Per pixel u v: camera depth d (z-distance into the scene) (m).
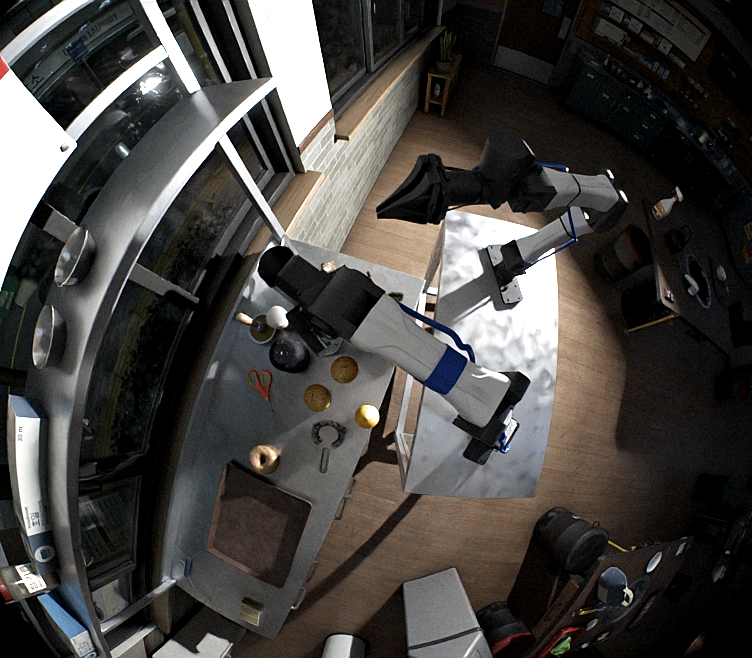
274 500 0.599
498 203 0.362
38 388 0.145
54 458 0.121
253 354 0.726
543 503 1.210
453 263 0.767
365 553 1.195
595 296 1.587
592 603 0.413
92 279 0.178
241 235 0.859
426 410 0.654
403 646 0.870
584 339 1.504
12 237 0.098
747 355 1.161
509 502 1.242
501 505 1.241
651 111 1.452
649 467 1.141
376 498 1.311
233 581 0.499
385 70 1.253
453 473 0.601
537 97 2.388
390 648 0.866
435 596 0.887
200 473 0.623
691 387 1.265
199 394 0.638
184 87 0.254
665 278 0.861
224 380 0.707
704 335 0.752
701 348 1.350
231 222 0.823
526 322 0.706
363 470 1.366
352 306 0.284
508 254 0.626
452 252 0.777
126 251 0.184
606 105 1.865
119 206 0.204
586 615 0.385
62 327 0.155
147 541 0.533
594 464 1.242
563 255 1.690
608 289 1.596
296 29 0.481
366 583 1.115
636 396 1.340
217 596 0.466
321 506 0.596
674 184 1.997
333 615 1.013
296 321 0.457
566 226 0.478
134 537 0.490
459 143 2.047
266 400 0.680
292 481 0.620
